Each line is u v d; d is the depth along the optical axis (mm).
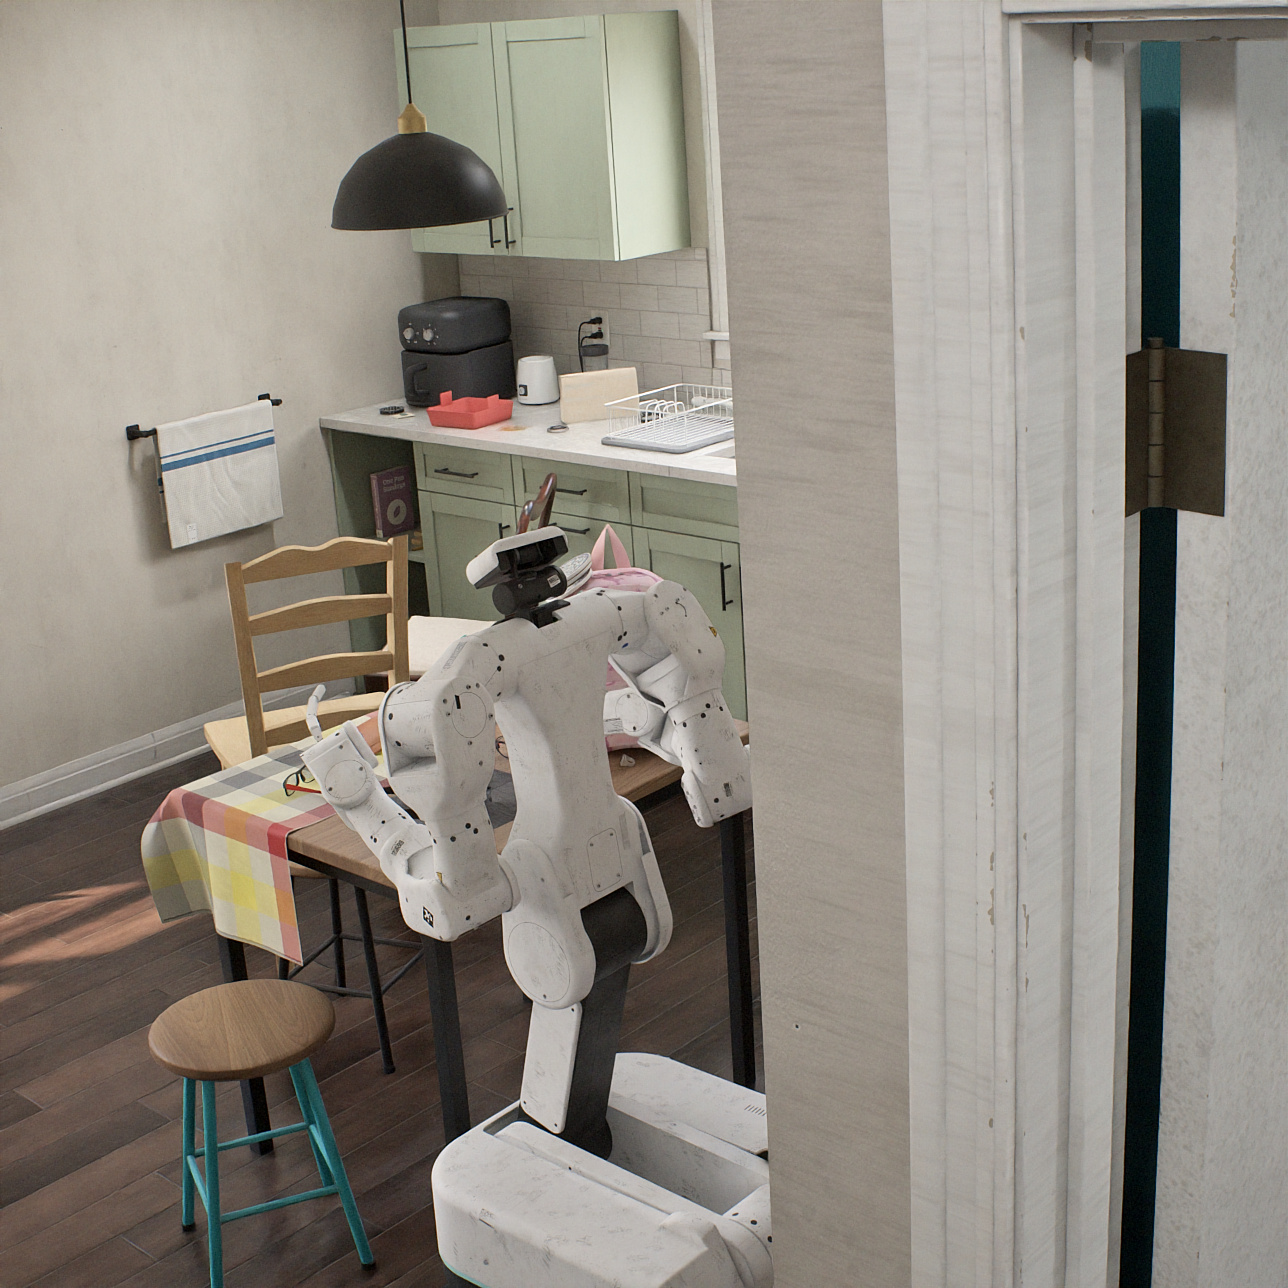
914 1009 1099
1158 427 1058
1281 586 1097
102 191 5322
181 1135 3828
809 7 979
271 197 5755
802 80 995
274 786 3517
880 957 1127
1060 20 889
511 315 6251
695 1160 3018
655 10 5530
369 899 4830
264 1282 3354
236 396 5785
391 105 6034
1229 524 1047
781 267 1038
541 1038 2998
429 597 5947
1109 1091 1139
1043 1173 1117
